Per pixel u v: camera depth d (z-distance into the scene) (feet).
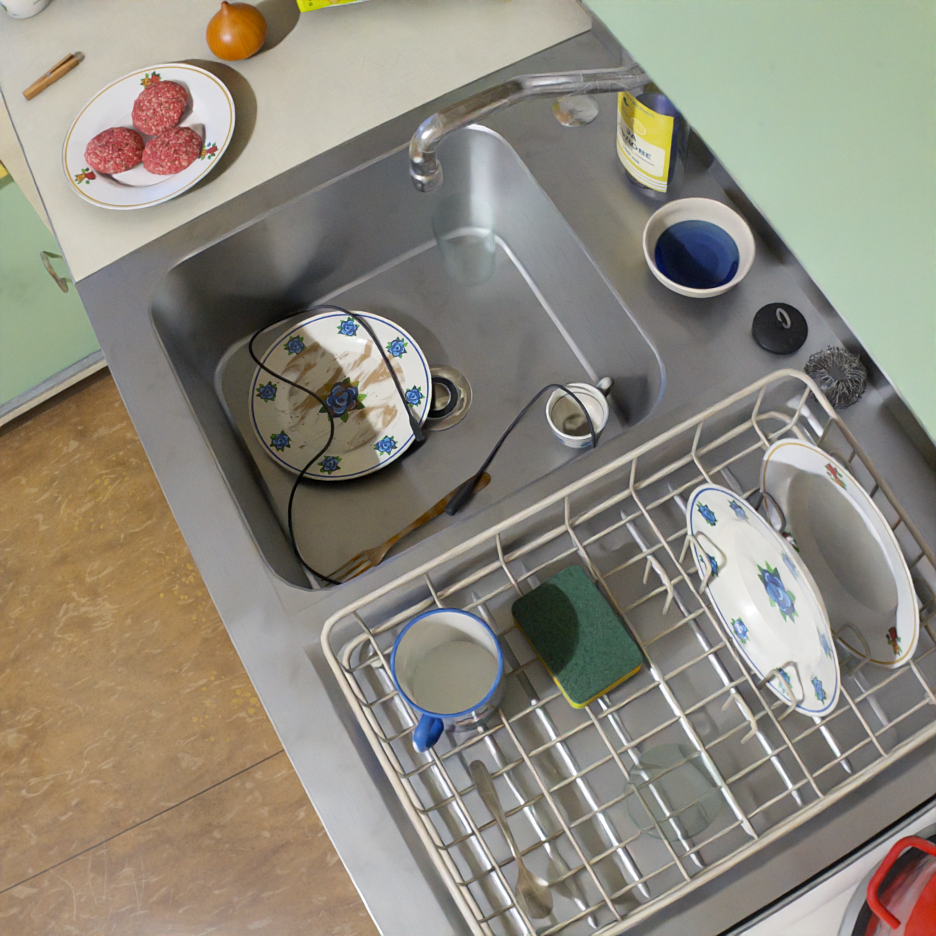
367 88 3.738
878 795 2.765
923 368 0.988
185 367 3.630
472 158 3.778
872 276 0.995
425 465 3.784
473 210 4.018
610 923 2.691
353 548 3.700
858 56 0.827
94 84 3.881
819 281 1.100
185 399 3.365
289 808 5.614
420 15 3.846
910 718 2.851
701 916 2.700
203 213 3.610
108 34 3.973
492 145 3.676
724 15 0.988
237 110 3.757
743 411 3.197
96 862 5.576
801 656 2.692
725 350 3.264
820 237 1.049
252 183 3.632
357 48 3.812
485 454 3.779
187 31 3.930
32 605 6.134
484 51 3.756
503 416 3.823
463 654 2.949
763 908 2.870
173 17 3.967
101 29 3.988
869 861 2.735
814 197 1.019
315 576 3.676
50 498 6.367
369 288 4.051
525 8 3.818
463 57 3.753
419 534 3.698
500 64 3.728
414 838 2.853
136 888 5.512
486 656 2.942
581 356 3.874
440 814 2.881
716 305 3.320
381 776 2.921
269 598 3.112
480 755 2.929
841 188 0.964
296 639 3.063
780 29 0.913
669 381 3.245
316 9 3.905
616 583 3.066
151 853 5.576
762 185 1.106
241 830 5.589
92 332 6.073
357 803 2.886
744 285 3.337
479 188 3.904
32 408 6.481
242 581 3.137
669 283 3.205
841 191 0.967
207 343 3.894
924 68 0.756
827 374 3.111
